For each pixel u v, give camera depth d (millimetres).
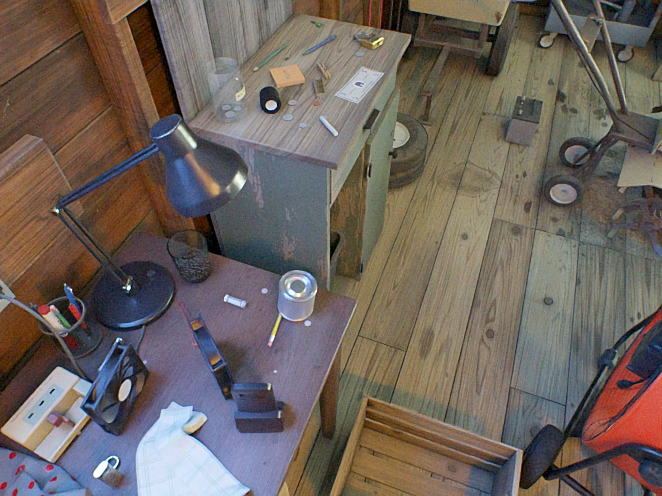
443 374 1732
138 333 974
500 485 1395
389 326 1856
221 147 741
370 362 1760
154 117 1088
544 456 1362
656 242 2078
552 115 2721
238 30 1245
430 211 2243
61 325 889
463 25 3381
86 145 1038
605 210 2252
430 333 1837
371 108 1217
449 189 2336
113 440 841
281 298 953
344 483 1442
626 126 2009
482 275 2012
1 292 721
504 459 1401
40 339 1076
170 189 729
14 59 833
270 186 1221
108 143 1098
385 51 1367
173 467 809
